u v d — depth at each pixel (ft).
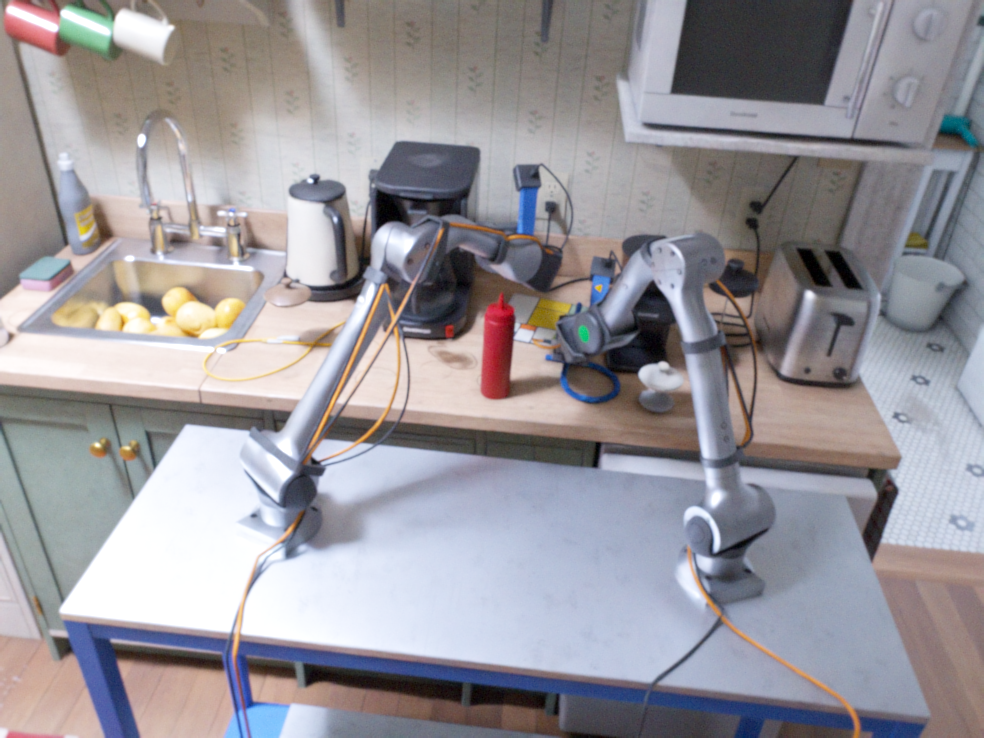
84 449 5.281
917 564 7.897
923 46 4.046
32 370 4.828
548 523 3.985
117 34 5.052
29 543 5.791
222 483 4.103
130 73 5.790
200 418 5.017
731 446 3.488
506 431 4.732
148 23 5.059
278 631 3.378
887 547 8.073
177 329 5.678
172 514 3.905
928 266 11.943
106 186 6.289
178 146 5.694
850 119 4.267
